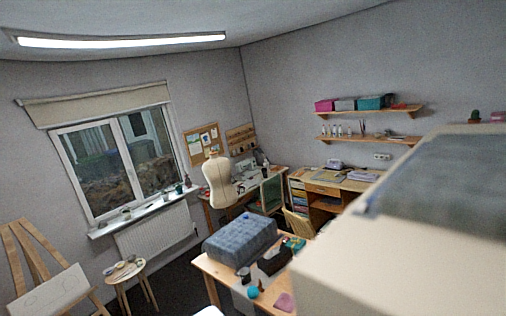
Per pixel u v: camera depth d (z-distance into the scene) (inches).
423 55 117.59
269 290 83.48
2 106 111.77
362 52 133.12
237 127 189.81
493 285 20.48
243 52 184.04
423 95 122.18
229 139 185.55
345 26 134.46
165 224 155.32
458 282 20.72
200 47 150.52
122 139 142.91
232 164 190.27
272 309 76.94
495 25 104.10
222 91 178.85
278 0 73.70
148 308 133.29
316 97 158.09
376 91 134.75
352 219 29.95
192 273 150.57
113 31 76.12
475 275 21.19
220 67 176.15
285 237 102.22
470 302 19.38
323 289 22.81
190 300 132.67
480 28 105.97
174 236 159.88
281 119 181.27
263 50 172.35
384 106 132.69
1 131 112.01
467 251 23.29
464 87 112.70
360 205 30.84
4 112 112.10
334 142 160.07
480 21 105.59
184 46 133.56
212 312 74.08
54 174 122.09
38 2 52.27
